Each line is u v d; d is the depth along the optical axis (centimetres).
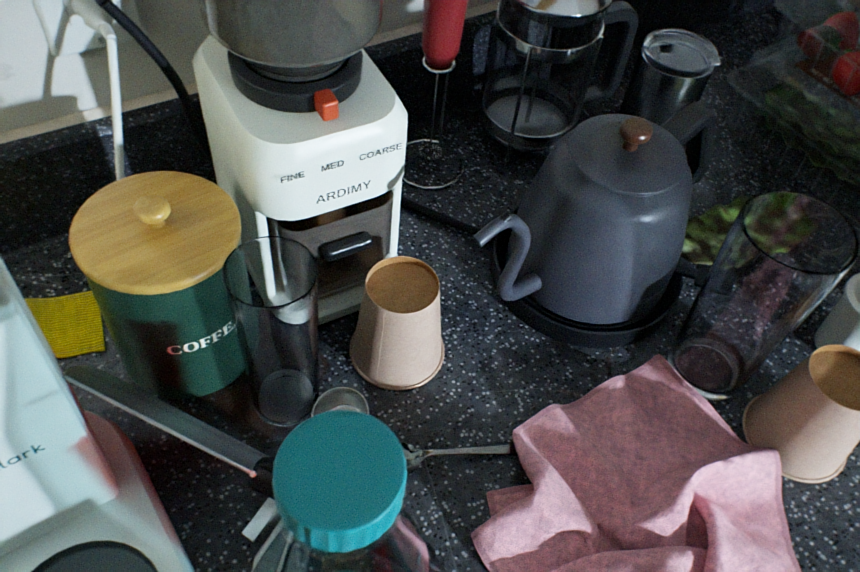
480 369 64.0
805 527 57.9
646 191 57.3
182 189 54.0
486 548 54.1
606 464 57.9
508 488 57.3
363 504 27.9
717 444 61.2
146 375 57.7
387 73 75.4
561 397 63.0
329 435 29.5
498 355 65.0
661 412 62.5
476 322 67.0
